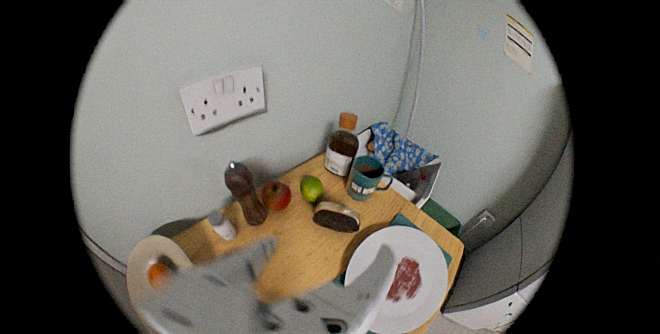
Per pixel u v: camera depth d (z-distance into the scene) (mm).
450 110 694
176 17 88
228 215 332
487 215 619
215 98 203
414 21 509
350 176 388
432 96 747
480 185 664
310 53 313
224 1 126
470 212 760
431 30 537
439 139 822
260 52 238
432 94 742
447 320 422
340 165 432
